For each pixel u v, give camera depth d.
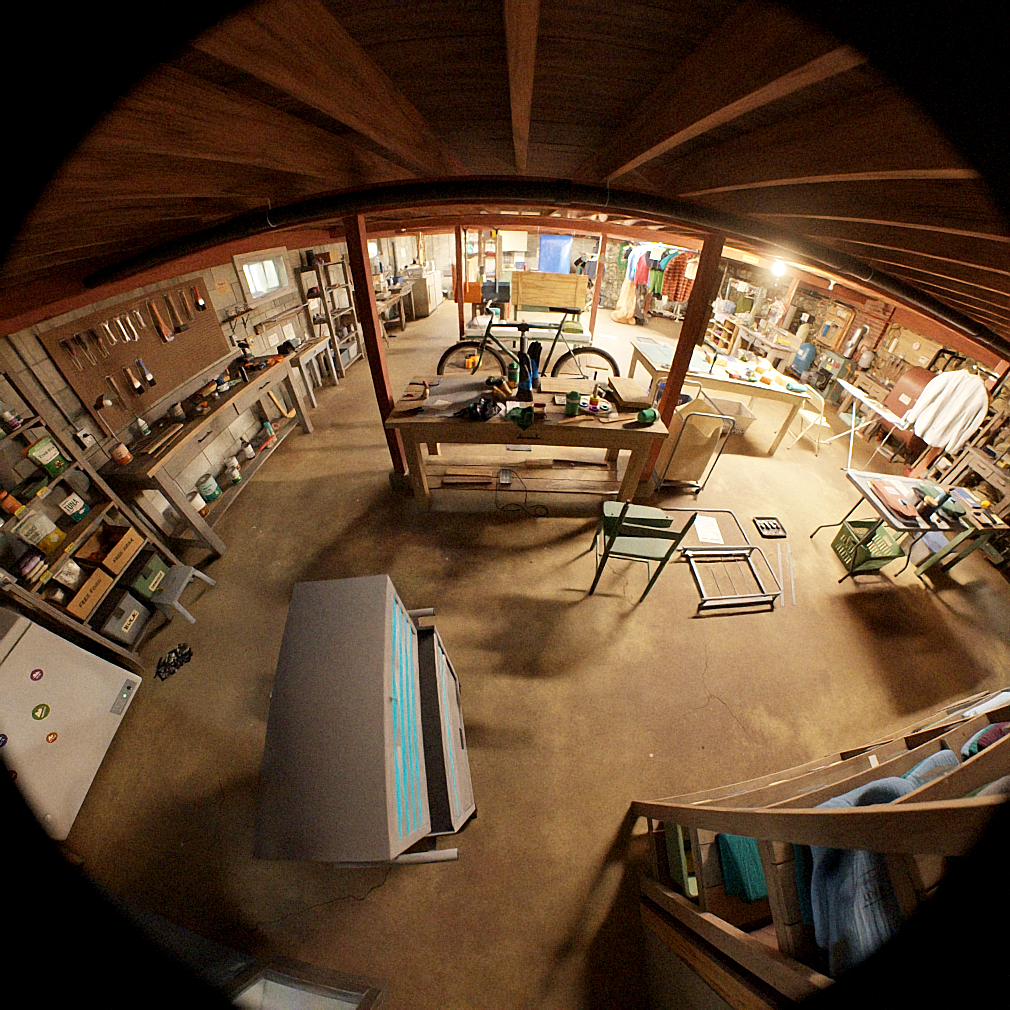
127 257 1.141
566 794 1.193
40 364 0.926
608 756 1.312
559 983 0.641
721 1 0.219
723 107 0.337
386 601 0.727
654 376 2.731
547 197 1.121
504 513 2.443
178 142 0.349
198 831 0.859
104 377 1.317
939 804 0.199
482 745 1.348
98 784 0.840
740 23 0.230
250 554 2.045
